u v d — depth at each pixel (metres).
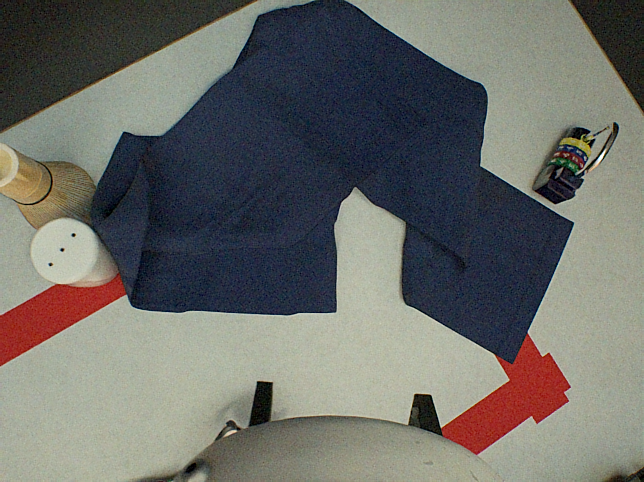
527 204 0.485
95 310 0.441
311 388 0.450
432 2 0.501
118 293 0.444
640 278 0.489
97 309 0.441
